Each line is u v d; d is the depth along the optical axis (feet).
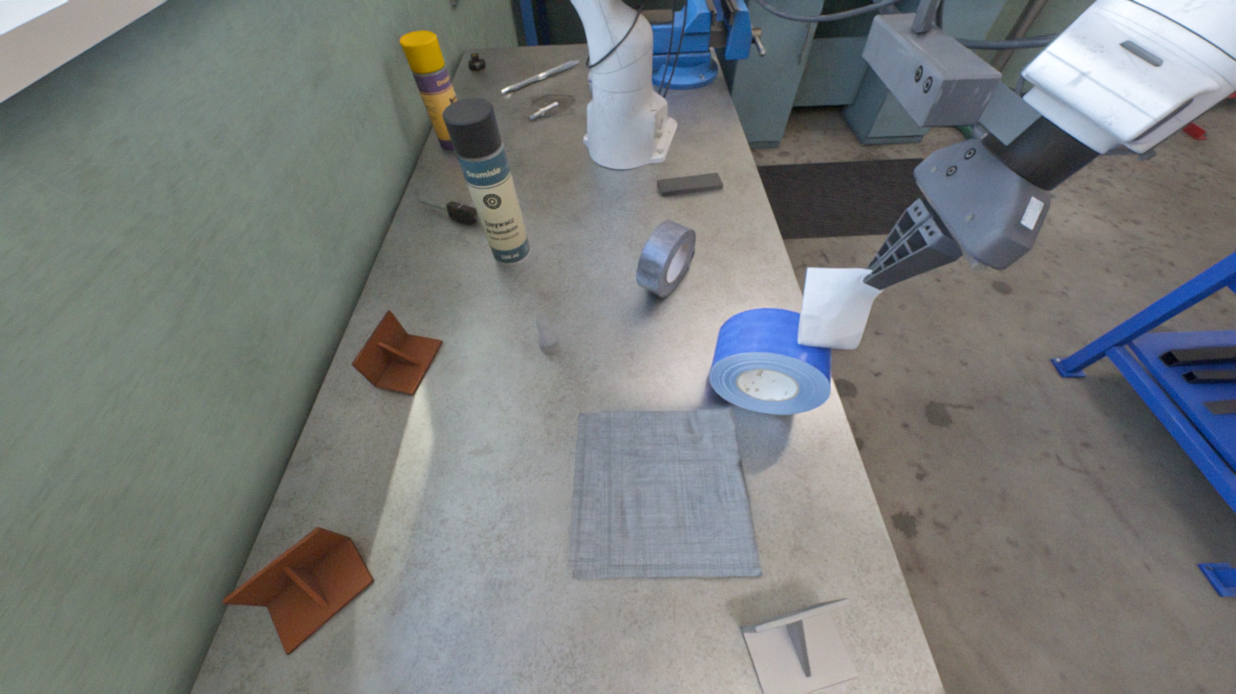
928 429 4.782
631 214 2.539
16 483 0.970
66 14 1.024
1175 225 6.542
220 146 1.500
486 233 2.172
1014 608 3.802
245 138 1.603
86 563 1.090
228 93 1.538
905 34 0.872
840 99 8.188
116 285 1.176
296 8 1.886
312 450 1.743
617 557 1.471
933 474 4.496
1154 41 0.729
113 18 1.121
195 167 1.408
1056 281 5.969
